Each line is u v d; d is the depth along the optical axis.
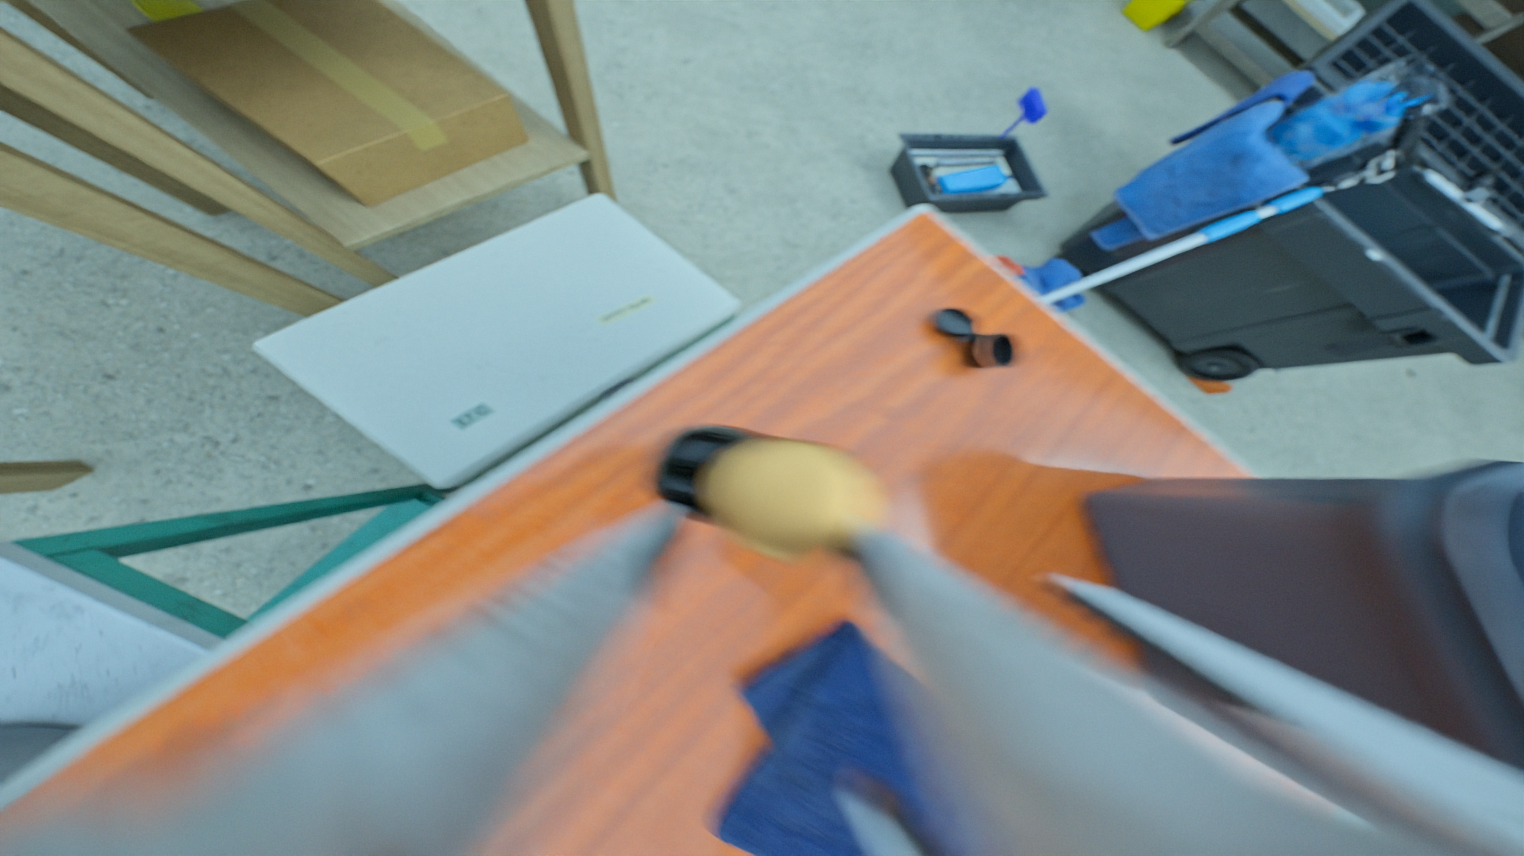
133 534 0.316
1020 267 1.252
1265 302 1.070
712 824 0.168
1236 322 1.152
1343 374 1.588
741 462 0.075
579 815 0.161
